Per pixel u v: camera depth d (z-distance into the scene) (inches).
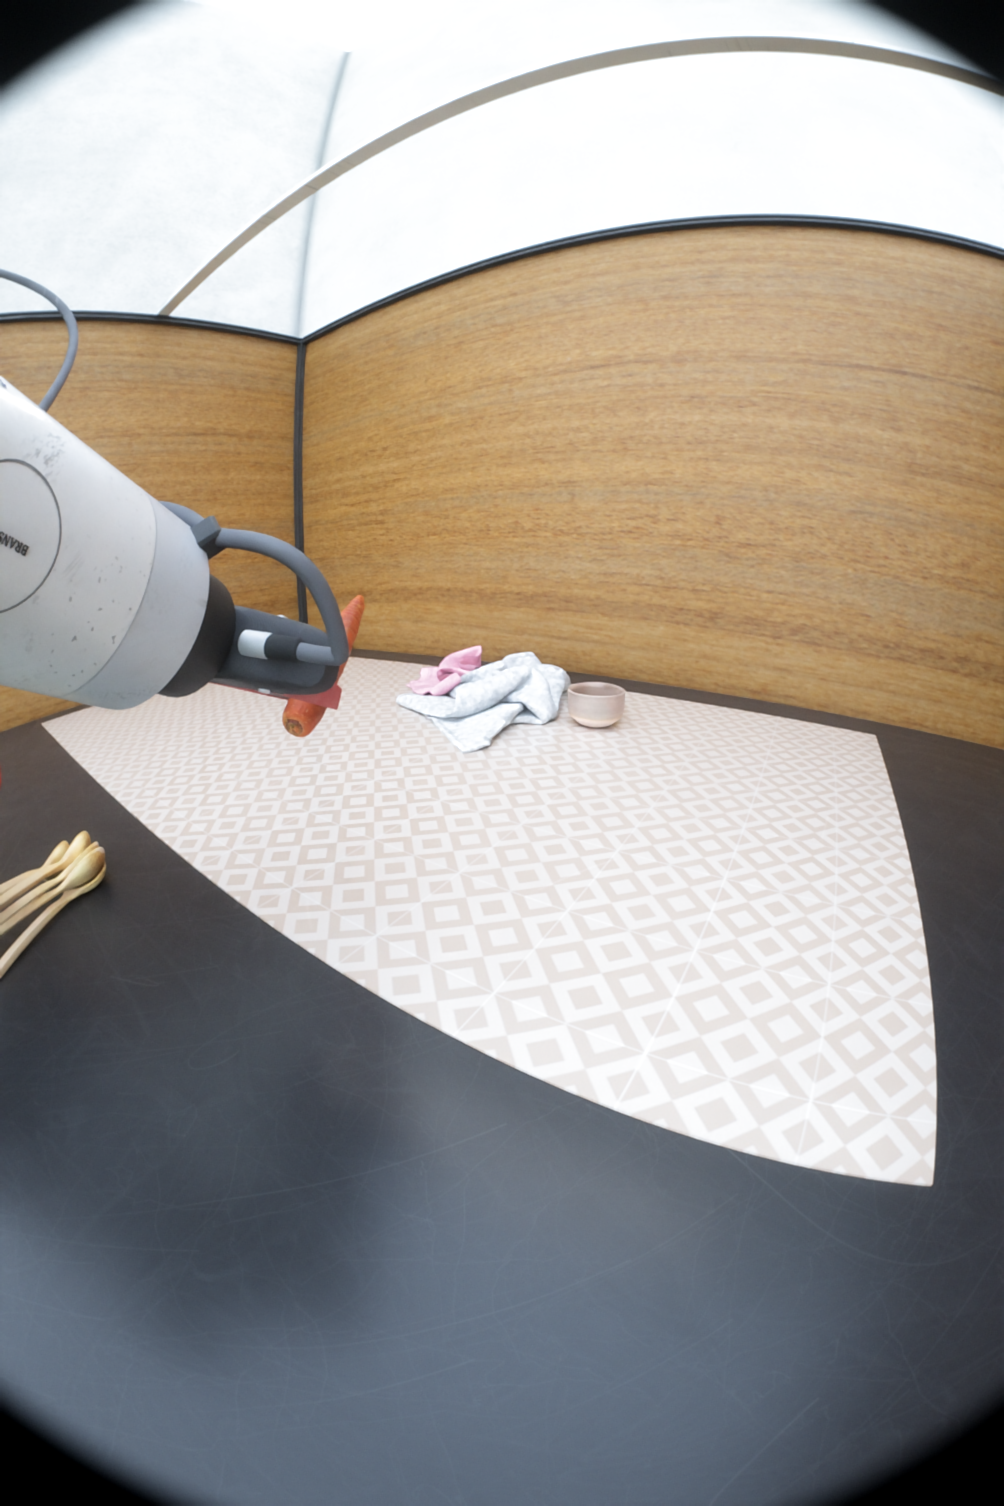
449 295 36.46
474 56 22.39
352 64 27.93
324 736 27.66
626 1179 6.64
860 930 11.85
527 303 33.47
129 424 34.26
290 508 53.18
